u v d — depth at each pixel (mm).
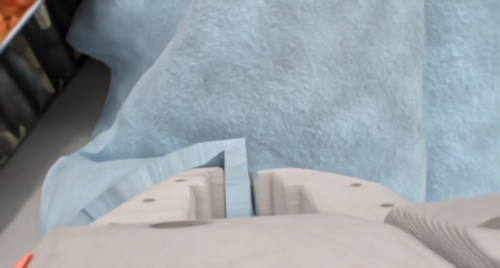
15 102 209
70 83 233
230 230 53
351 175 150
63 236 54
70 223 135
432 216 58
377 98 145
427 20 158
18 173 224
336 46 144
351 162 149
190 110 157
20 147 227
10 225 219
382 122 146
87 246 51
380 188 106
